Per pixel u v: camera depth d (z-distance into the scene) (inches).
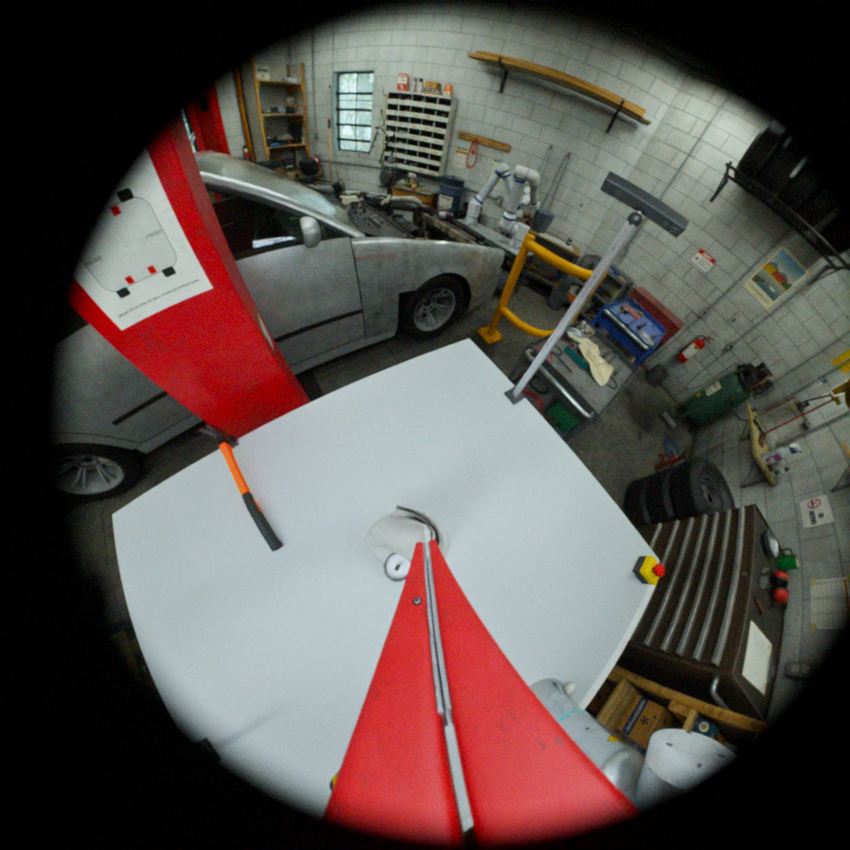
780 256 46.20
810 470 32.37
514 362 87.93
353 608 15.32
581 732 8.76
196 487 15.20
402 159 96.41
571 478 27.37
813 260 36.70
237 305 13.21
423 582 3.19
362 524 19.04
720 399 80.06
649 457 83.12
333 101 68.69
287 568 15.22
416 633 2.28
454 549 20.09
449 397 28.67
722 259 65.01
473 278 67.27
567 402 41.89
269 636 11.97
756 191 36.84
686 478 49.34
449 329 88.05
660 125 50.03
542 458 27.74
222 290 11.56
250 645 11.00
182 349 11.69
